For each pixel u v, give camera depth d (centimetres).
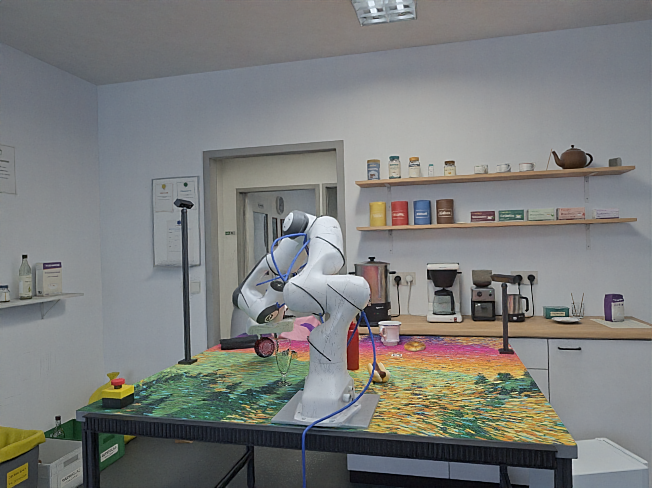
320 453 310.8
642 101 272.9
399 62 306.0
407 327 258.3
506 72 290.6
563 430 121.3
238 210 559.8
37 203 303.8
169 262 344.2
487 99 293.3
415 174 289.6
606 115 277.5
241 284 184.5
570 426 238.5
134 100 352.5
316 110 319.3
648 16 267.8
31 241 298.6
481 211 281.0
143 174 350.8
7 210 282.3
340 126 315.4
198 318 340.4
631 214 274.5
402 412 137.5
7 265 281.4
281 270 175.5
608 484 182.8
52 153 316.6
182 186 341.6
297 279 139.6
